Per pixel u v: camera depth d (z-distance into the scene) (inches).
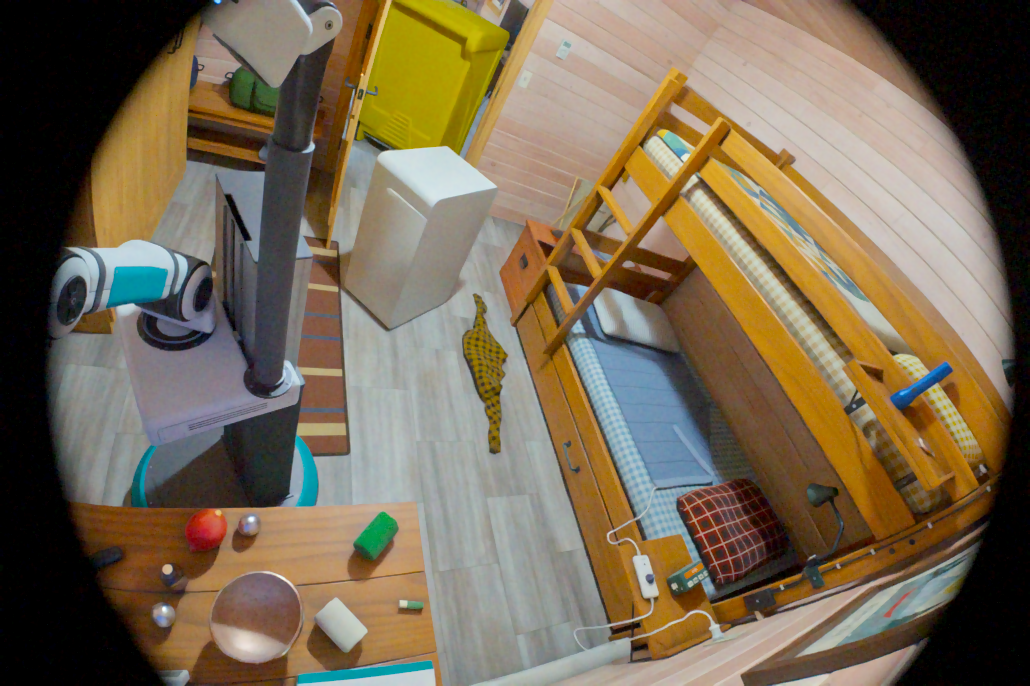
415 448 78.50
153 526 26.43
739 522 72.47
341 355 83.24
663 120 77.73
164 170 74.08
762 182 55.63
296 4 12.37
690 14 107.53
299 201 20.15
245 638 24.49
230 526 29.20
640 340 98.10
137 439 56.05
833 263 75.73
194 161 96.43
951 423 41.23
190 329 29.98
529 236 114.00
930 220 67.42
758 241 57.80
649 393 90.21
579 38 107.70
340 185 87.76
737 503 75.49
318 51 15.32
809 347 50.34
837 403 45.43
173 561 25.85
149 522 26.43
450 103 121.28
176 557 26.11
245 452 43.54
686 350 115.60
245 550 28.75
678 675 32.40
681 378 100.44
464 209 80.56
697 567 54.21
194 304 26.83
